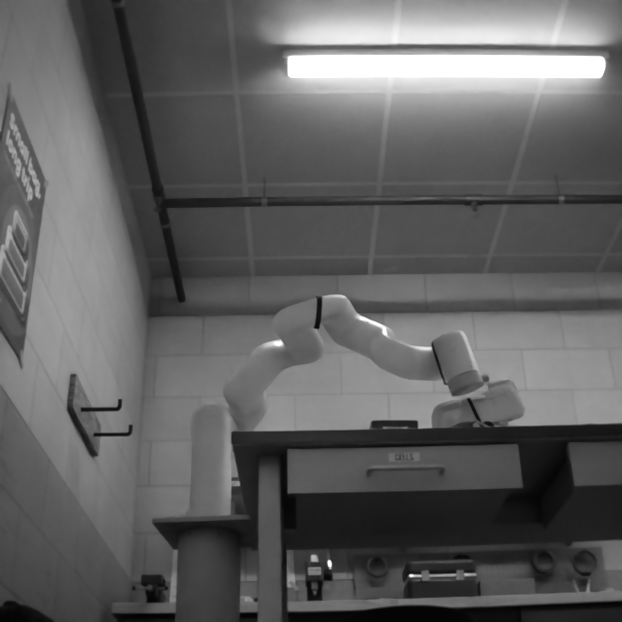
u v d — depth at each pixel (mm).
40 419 2727
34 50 2690
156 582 3490
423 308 4833
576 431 1847
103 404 3629
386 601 3498
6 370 2412
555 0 3332
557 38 3496
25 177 2591
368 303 4844
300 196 4331
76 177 3223
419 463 1828
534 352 4715
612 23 3430
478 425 2022
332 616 3503
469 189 4309
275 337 4743
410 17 3399
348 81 3684
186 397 4577
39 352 2732
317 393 4595
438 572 3720
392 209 4434
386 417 4537
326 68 3510
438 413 2029
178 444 4458
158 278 4905
